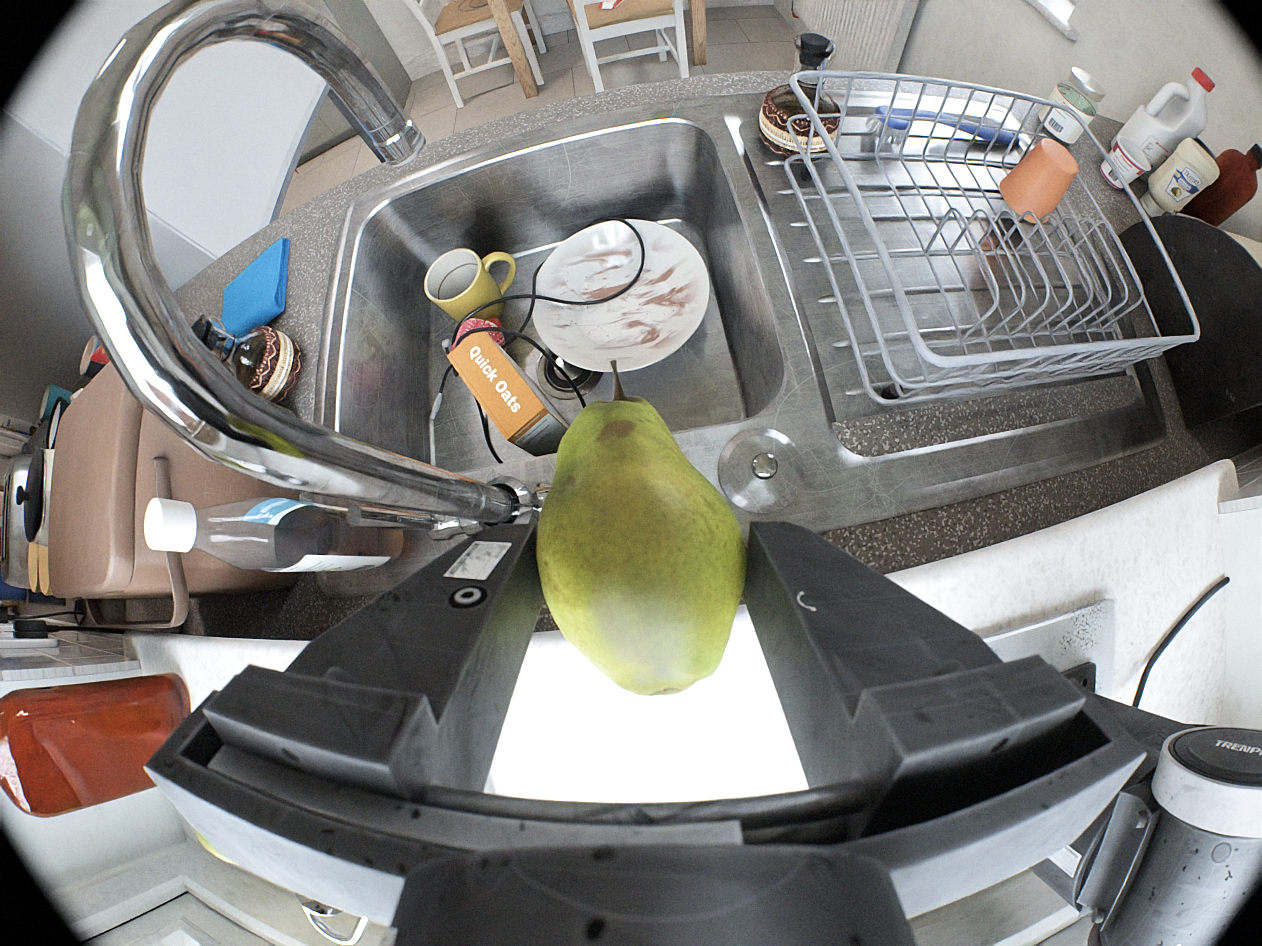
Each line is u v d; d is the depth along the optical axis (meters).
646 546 0.098
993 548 0.189
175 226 0.503
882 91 0.416
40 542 0.219
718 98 0.426
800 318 0.369
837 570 0.096
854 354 0.364
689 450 0.359
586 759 0.188
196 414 0.076
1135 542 0.170
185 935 0.100
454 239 0.554
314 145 1.707
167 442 0.238
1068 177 0.271
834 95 0.415
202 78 0.453
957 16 0.690
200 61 0.427
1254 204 0.212
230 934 0.123
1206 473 0.168
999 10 0.548
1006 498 0.324
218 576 0.277
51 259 0.340
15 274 0.283
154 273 0.059
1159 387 0.314
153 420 0.225
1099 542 0.175
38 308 0.399
